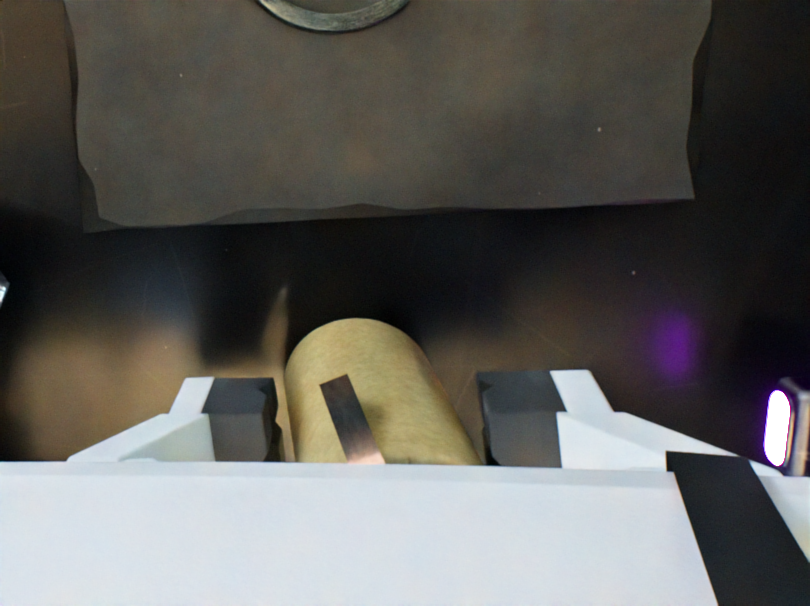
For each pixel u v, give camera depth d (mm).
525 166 154
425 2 150
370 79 154
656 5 146
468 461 126
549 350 168
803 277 159
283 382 177
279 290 173
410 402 139
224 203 164
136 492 106
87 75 162
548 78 150
